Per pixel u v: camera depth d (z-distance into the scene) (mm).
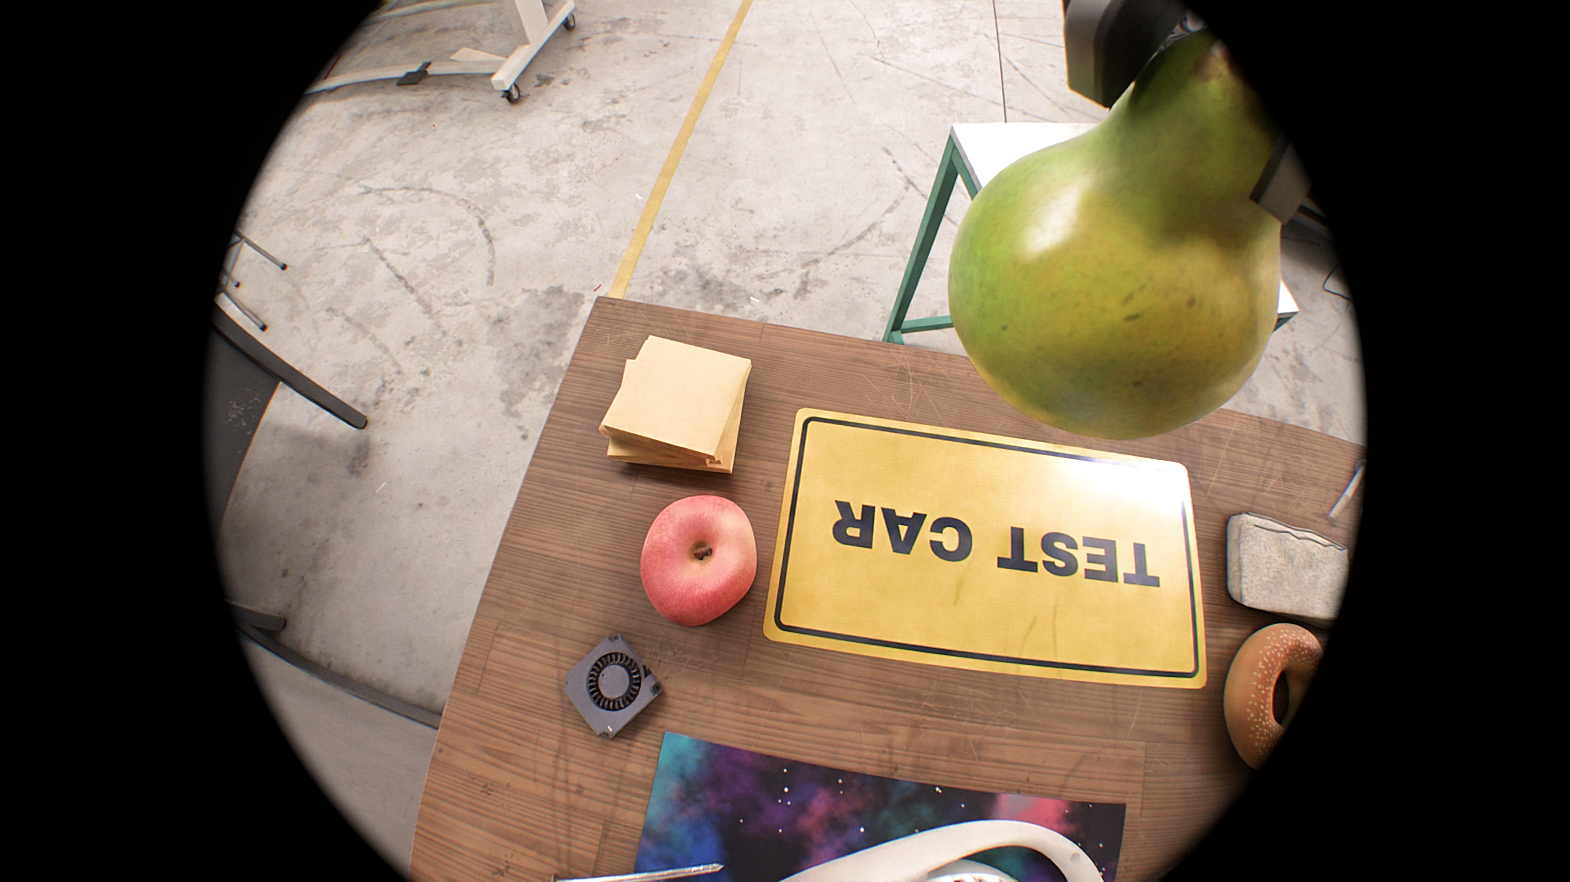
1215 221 69
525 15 1800
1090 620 313
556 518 337
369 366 1436
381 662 1110
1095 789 273
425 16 2342
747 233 1643
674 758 280
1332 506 343
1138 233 74
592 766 278
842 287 1560
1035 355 86
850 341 395
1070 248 78
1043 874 254
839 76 2005
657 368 344
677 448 322
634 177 1747
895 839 264
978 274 93
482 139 1849
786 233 1645
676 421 325
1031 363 87
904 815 269
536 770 276
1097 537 335
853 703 295
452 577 1199
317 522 1242
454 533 1243
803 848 262
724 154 1797
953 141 779
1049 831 246
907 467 354
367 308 1524
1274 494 348
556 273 1573
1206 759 276
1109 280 76
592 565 325
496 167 1779
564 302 1528
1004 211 88
